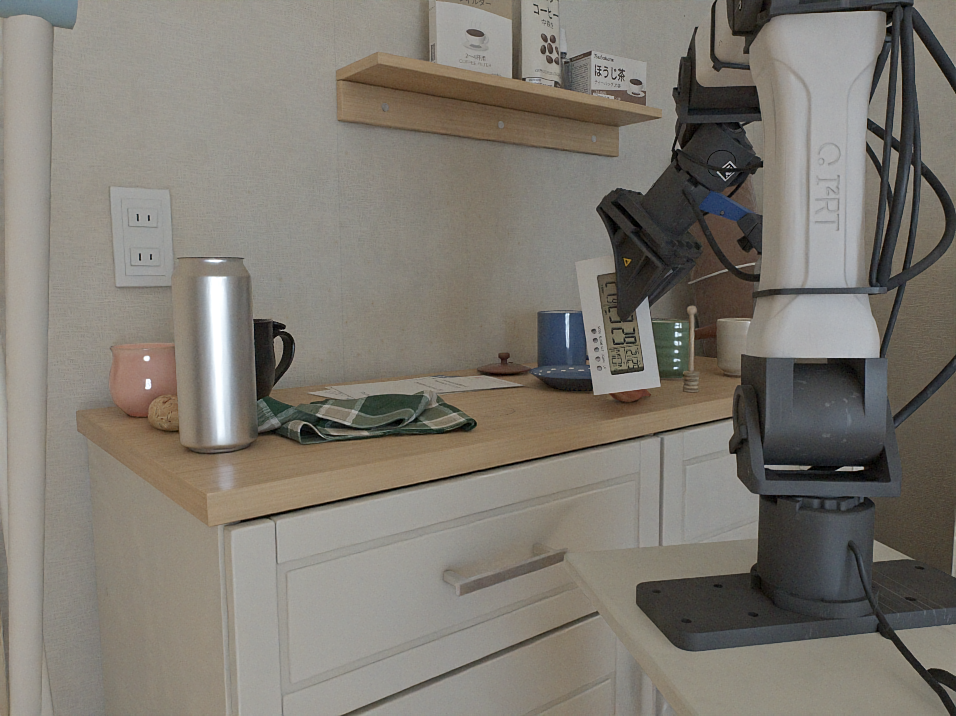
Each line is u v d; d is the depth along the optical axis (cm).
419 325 119.4
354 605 61.1
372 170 112.0
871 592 40.6
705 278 146.1
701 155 72.1
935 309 137.8
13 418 40.5
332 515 59.2
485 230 126.1
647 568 51.8
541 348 118.0
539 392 98.1
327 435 70.3
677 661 39.4
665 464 85.0
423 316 119.7
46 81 33.4
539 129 129.6
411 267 117.6
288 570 57.5
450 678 68.0
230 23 97.5
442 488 65.7
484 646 70.2
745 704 35.4
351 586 60.8
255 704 56.4
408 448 67.0
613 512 80.1
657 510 84.7
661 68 150.5
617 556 54.1
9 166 34.5
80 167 88.1
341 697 61.0
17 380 39.4
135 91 91.1
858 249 43.1
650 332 79.7
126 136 90.9
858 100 42.7
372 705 63.6
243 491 55.2
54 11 31.9
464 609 68.3
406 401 77.2
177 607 64.7
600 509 78.7
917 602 43.8
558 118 132.1
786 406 43.3
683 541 88.7
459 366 125.0
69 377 89.2
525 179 130.7
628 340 80.5
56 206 86.9
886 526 147.5
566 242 138.0
